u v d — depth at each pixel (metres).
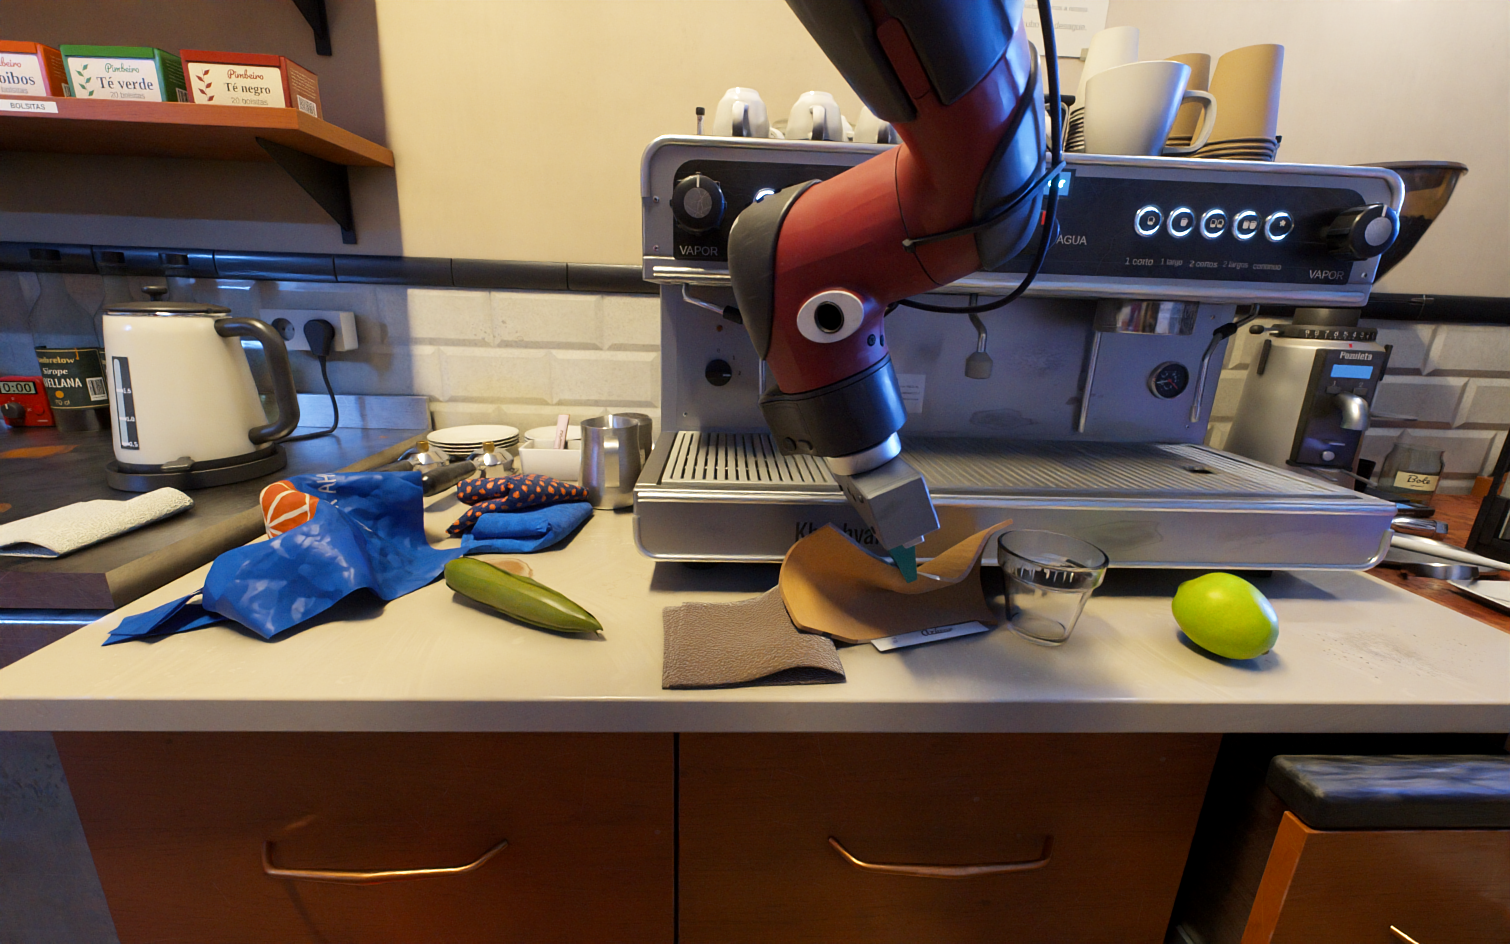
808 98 0.600
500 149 1.003
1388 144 1.056
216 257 1.024
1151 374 0.781
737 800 0.488
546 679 0.441
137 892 0.489
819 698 0.432
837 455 0.424
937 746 0.481
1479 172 1.074
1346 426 0.886
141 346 0.706
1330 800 0.415
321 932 0.507
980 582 0.570
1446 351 1.160
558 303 1.072
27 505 0.673
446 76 0.972
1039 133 0.282
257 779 0.464
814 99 0.597
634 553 0.662
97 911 0.654
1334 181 0.578
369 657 0.460
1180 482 0.619
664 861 0.501
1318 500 0.581
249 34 0.946
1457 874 0.439
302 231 1.025
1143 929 0.544
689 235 0.566
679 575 0.614
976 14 0.227
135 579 0.552
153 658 0.450
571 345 1.094
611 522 0.750
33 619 0.564
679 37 0.970
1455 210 1.090
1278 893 0.443
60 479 0.762
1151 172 0.569
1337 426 0.931
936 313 0.752
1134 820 0.509
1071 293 0.596
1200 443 0.813
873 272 0.350
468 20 0.953
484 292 1.064
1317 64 1.017
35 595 0.528
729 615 0.526
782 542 0.564
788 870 0.509
